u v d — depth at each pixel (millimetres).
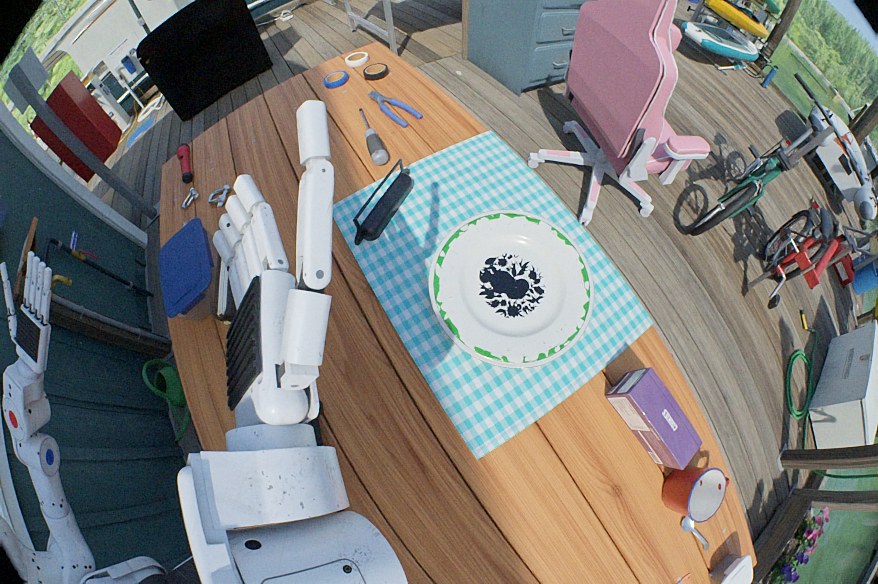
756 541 777
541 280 477
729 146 1649
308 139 113
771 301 1032
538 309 463
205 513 78
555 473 397
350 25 2017
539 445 411
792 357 1111
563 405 427
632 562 337
